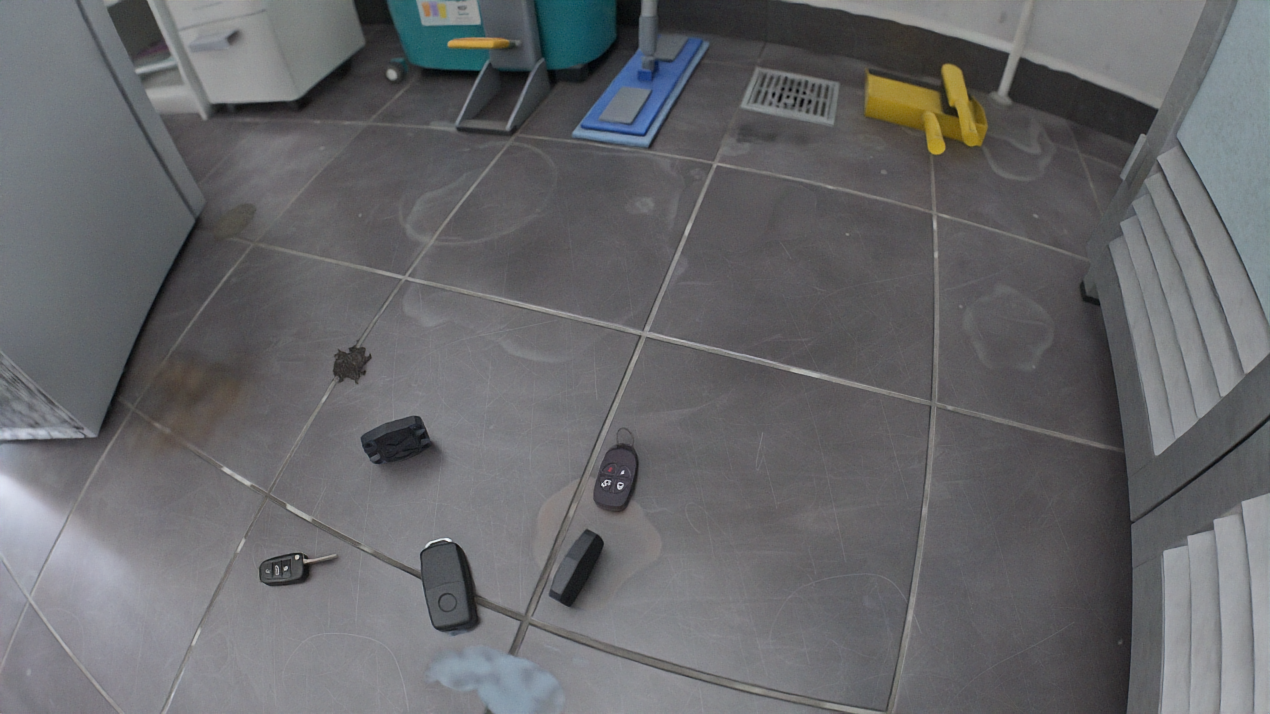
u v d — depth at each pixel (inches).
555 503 19.81
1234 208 12.10
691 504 19.63
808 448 20.65
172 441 21.37
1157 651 11.33
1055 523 17.98
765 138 31.87
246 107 40.33
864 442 20.65
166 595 17.08
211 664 15.66
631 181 29.83
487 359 23.52
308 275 27.09
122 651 15.37
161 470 20.46
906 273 25.51
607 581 18.13
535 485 20.23
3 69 13.46
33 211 16.73
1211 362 12.47
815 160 30.61
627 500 19.38
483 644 16.87
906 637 16.34
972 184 29.50
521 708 15.59
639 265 26.23
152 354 24.52
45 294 17.75
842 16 36.03
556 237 27.55
